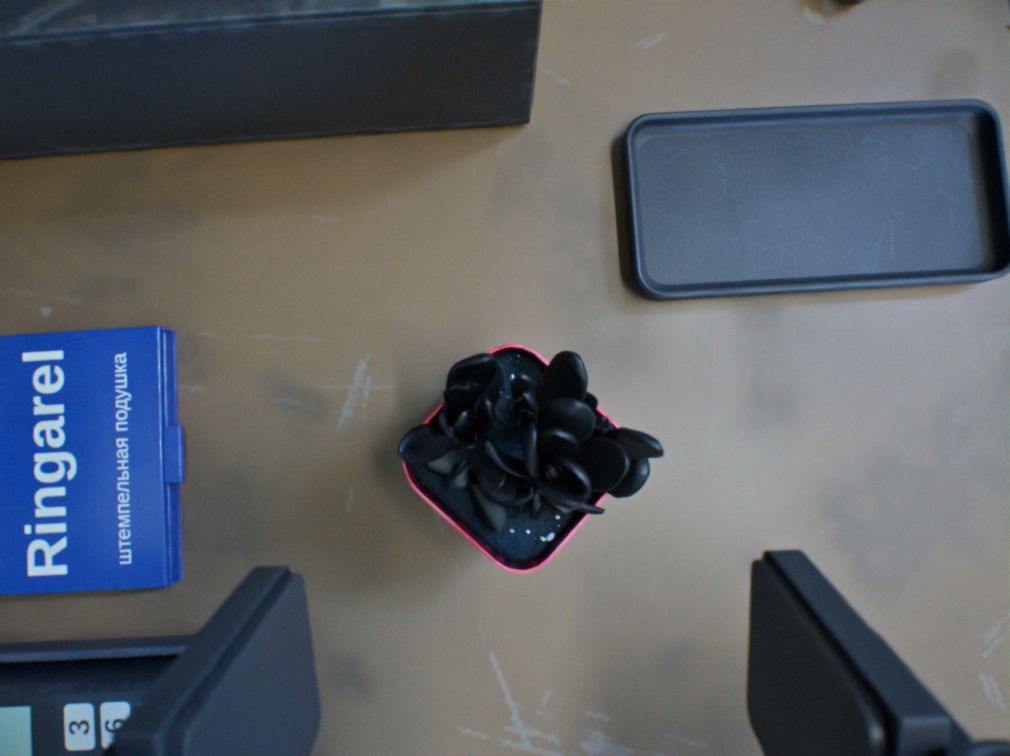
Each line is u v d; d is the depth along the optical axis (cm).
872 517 28.3
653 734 27.6
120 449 26.9
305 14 20.3
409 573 28.0
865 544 28.2
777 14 29.9
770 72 29.7
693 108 29.6
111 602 27.9
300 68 23.3
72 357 27.1
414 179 29.3
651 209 28.8
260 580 9.8
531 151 29.4
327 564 28.0
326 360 28.7
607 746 27.6
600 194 29.3
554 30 29.8
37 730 24.2
